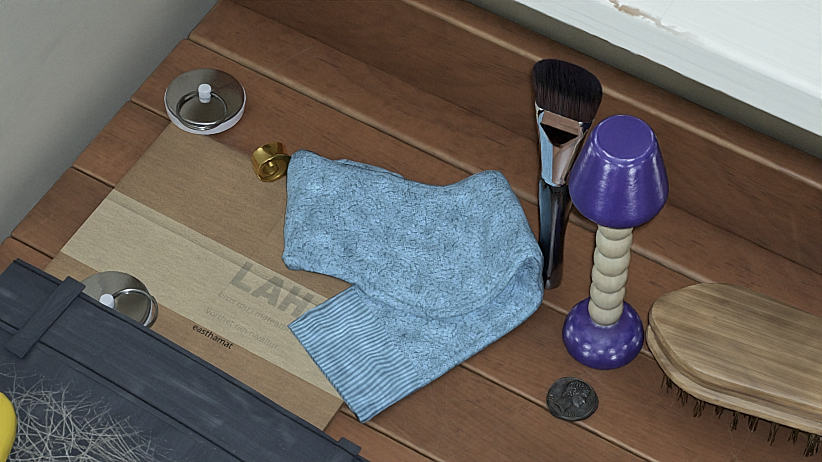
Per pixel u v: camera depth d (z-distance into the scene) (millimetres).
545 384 1003
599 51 1038
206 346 1012
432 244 1028
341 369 993
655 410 994
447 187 1045
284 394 995
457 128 1099
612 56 1036
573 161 945
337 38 1122
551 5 656
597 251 955
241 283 1034
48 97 1064
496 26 1050
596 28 652
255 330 1018
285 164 1067
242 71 1123
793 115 631
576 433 987
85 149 1091
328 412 989
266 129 1099
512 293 1024
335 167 1046
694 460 978
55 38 1043
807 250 1031
